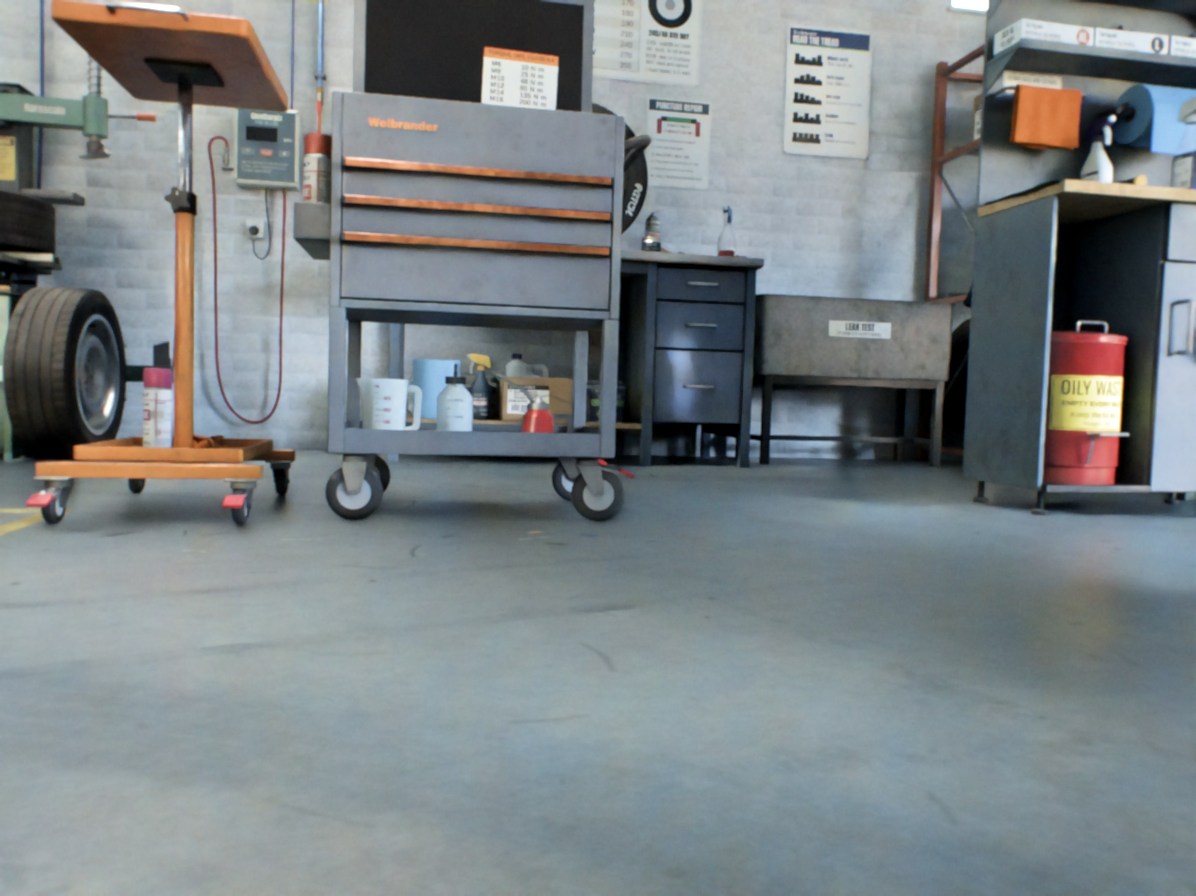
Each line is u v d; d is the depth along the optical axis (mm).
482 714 852
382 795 678
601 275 2079
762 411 4107
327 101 4100
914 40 4597
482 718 842
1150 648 1158
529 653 1054
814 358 4105
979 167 2784
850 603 1361
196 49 1970
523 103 2480
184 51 1984
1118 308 2662
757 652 1086
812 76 4504
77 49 3902
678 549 1788
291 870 570
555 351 4355
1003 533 2144
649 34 4343
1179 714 911
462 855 594
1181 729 869
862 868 593
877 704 914
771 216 4515
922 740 820
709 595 1387
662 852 606
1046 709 914
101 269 3971
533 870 579
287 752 751
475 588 1386
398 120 1975
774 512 2404
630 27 4325
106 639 1058
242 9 4013
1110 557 1848
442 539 1821
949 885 576
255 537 1779
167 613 1184
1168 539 2127
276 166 3972
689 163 4416
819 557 1746
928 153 4647
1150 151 2882
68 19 1827
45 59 3882
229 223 4055
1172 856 622
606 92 4329
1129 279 2622
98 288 3973
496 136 2016
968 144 4294
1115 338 2499
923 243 4672
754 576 1543
